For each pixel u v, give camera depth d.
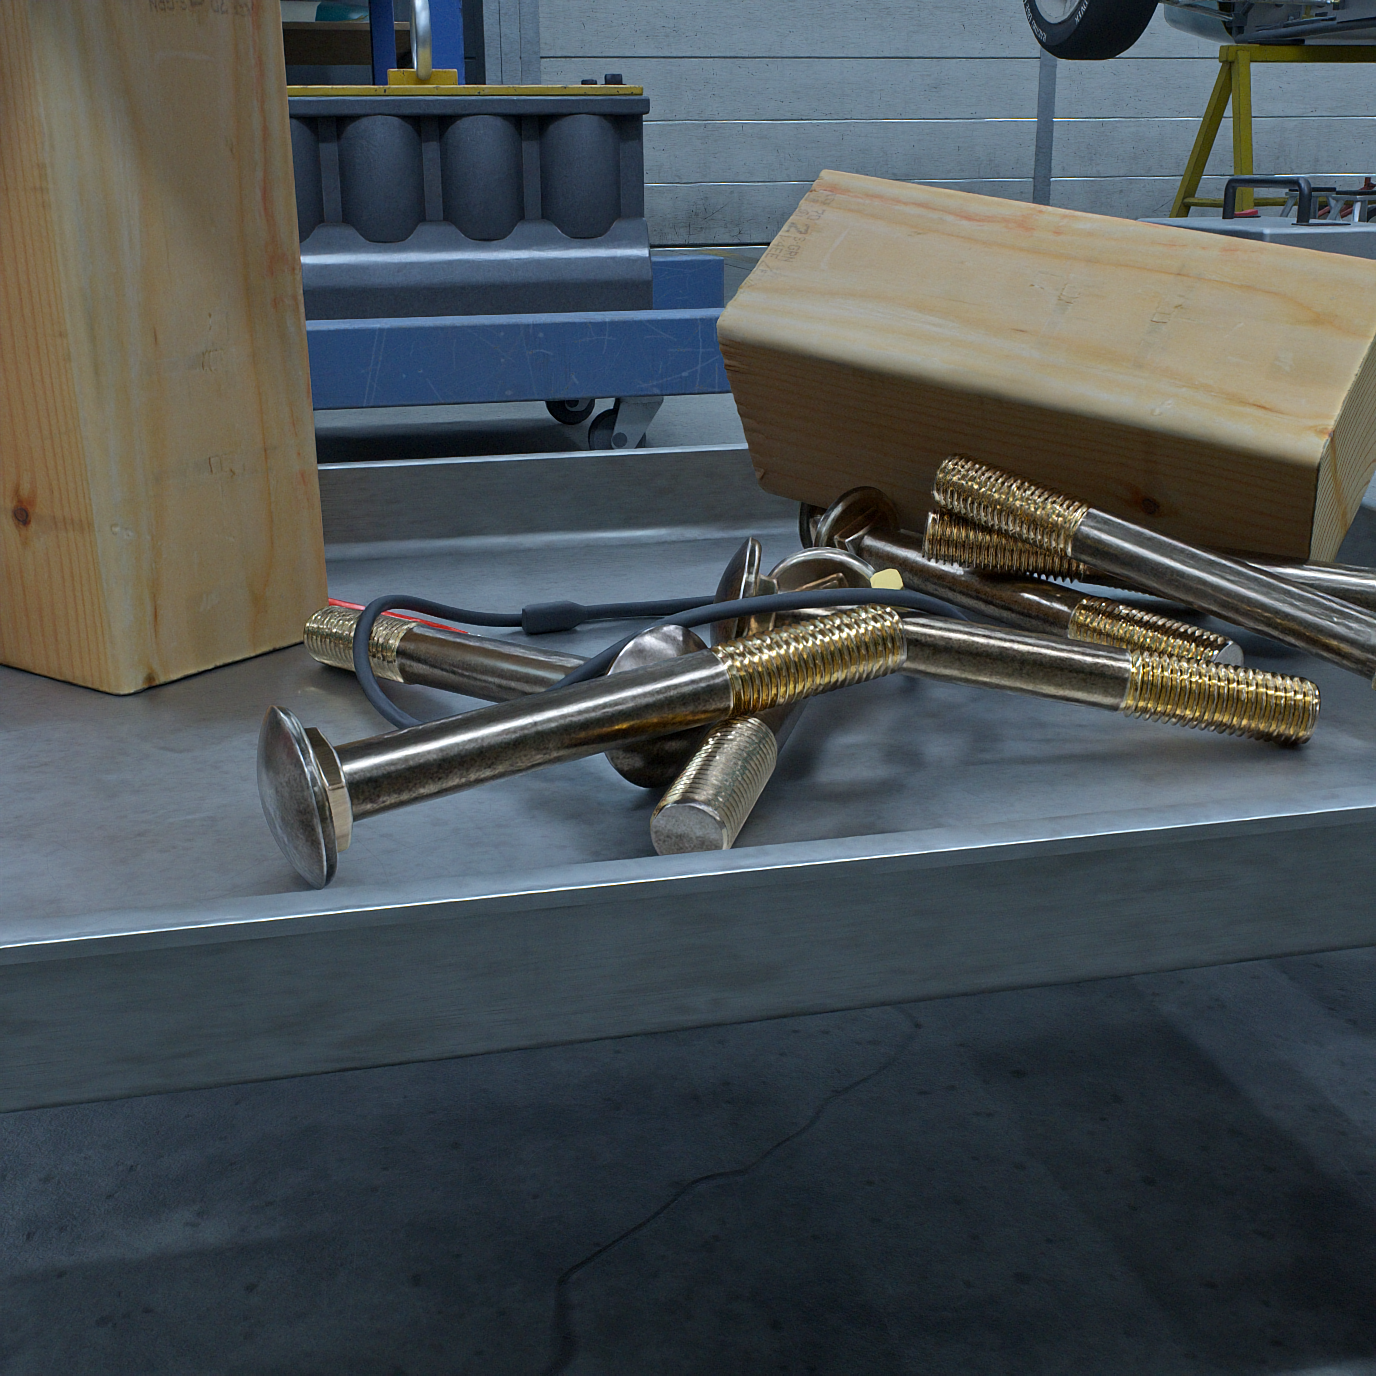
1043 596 0.535
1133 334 0.537
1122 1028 0.639
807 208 0.608
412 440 1.964
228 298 0.517
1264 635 0.479
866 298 0.574
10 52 0.462
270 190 0.523
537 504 0.697
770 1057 0.622
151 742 0.470
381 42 3.679
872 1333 0.476
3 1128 0.581
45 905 0.369
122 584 0.502
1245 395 0.512
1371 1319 0.480
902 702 0.498
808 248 0.596
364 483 0.681
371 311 1.724
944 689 0.509
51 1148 0.569
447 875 0.382
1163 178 6.025
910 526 0.619
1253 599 0.476
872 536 0.592
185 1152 0.566
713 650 0.413
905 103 5.743
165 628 0.517
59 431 0.493
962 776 0.439
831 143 5.726
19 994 0.281
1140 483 0.538
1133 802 0.420
